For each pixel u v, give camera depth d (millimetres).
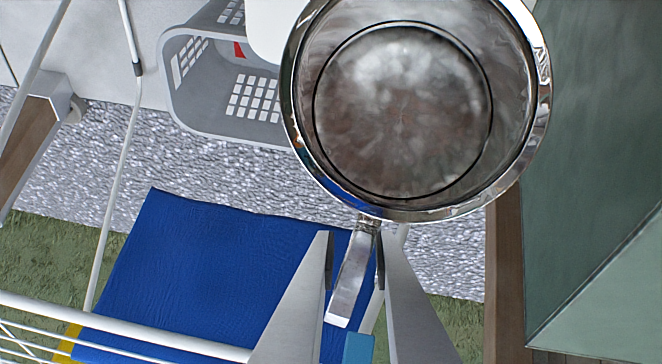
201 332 742
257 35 453
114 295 770
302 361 123
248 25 447
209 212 859
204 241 820
